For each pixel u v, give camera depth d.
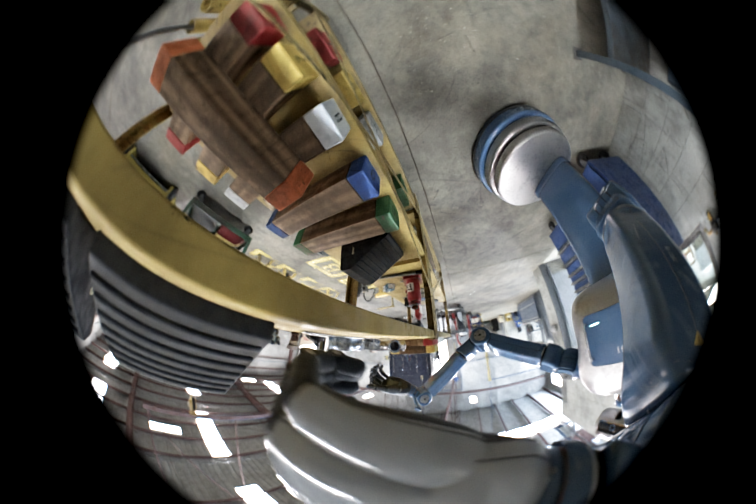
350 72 0.449
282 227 0.510
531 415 4.605
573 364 0.295
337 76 0.379
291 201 0.307
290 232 0.535
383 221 0.501
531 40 0.254
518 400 7.161
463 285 2.947
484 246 1.771
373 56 0.459
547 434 2.397
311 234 0.589
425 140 0.820
